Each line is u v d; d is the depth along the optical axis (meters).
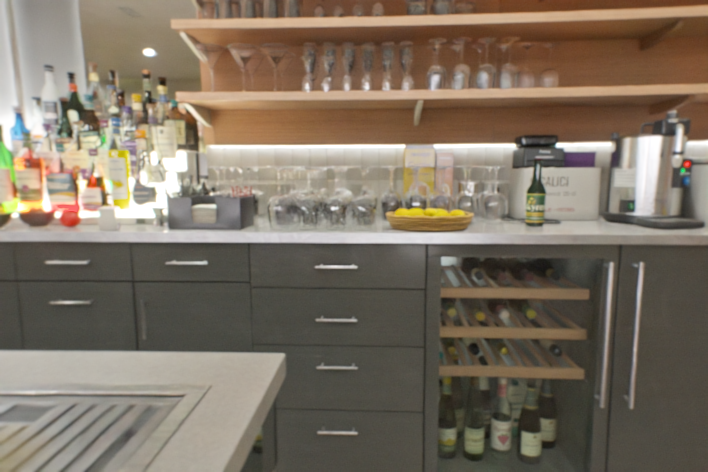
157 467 0.315
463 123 1.982
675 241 1.415
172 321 1.551
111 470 0.315
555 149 1.776
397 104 1.858
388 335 1.521
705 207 1.615
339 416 1.569
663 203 1.625
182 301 1.540
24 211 1.644
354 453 1.584
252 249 1.504
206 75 2.008
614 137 1.729
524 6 1.907
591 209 1.788
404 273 1.490
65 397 0.415
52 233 1.508
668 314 1.466
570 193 1.782
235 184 2.077
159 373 0.459
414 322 1.511
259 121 2.023
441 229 1.476
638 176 1.638
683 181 1.611
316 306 1.520
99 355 0.505
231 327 1.544
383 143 2.010
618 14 1.645
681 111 1.934
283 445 1.593
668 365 1.489
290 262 1.503
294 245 1.495
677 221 1.534
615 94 1.682
